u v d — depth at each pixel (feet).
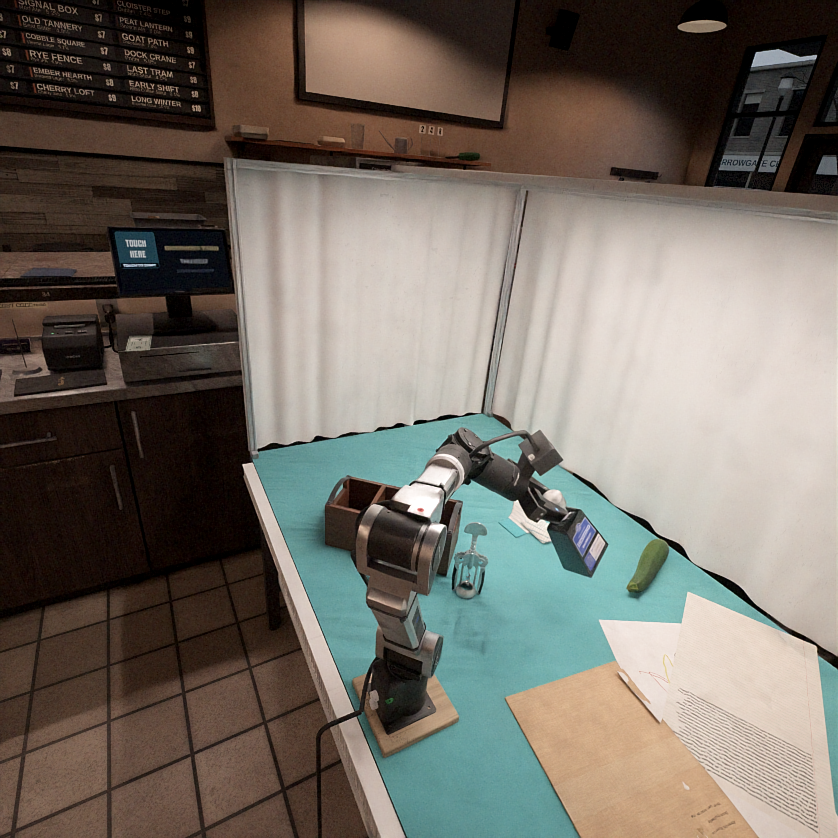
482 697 2.787
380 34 14.088
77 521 5.412
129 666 5.314
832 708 2.895
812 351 3.075
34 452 4.917
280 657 5.549
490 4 15.186
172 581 6.407
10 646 5.414
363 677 2.787
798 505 3.256
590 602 3.487
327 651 2.985
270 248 4.239
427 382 5.645
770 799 2.424
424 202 4.680
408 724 2.561
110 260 7.128
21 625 5.658
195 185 13.570
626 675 2.964
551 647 3.123
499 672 2.937
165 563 6.158
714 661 3.120
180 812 4.176
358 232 4.543
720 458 3.696
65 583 5.645
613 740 2.614
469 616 3.293
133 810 4.163
